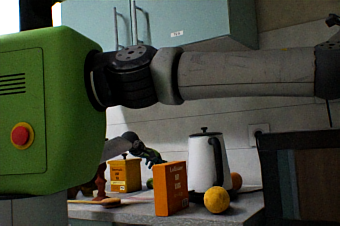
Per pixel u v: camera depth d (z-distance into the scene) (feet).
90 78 2.116
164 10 4.070
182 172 3.410
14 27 7.698
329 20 2.916
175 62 2.005
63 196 2.142
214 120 4.743
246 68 1.863
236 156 4.553
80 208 3.780
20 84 1.989
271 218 2.775
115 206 3.740
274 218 2.763
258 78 1.848
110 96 2.224
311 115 4.077
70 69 1.962
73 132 1.939
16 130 1.938
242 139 4.518
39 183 1.921
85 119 2.063
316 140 2.618
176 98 2.063
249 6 4.286
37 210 1.970
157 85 2.065
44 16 2.400
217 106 4.727
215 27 3.707
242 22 3.983
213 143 3.494
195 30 3.836
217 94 1.977
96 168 2.372
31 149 1.942
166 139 5.148
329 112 3.831
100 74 2.132
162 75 1.978
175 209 3.218
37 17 2.339
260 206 3.237
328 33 4.014
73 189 4.332
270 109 4.338
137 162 4.813
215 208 2.988
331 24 2.929
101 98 2.215
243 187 4.412
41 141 1.931
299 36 4.186
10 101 1.996
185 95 2.016
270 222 2.778
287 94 1.874
